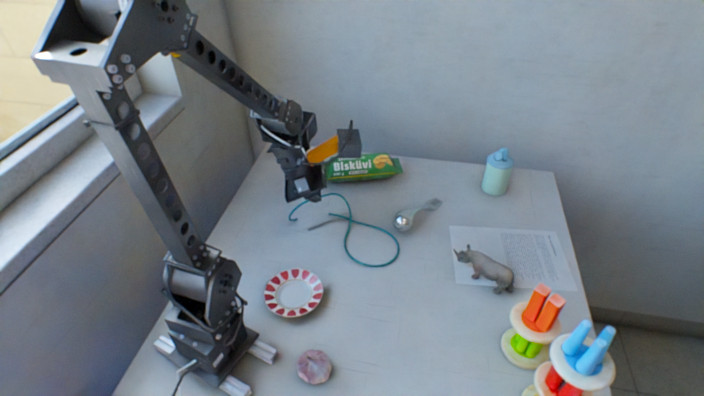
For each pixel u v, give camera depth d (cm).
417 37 108.9
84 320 76.6
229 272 66.1
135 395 70.6
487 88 113.8
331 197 107.7
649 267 141.8
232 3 112.7
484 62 109.6
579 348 56.6
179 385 68.5
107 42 87.2
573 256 91.9
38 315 66.8
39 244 65.5
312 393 70.4
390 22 107.8
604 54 102.7
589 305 159.0
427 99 119.2
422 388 70.8
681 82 103.3
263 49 119.3
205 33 105.1
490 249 93.7
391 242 95.7
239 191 110.0
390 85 118.7
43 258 66.5
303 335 78.5
